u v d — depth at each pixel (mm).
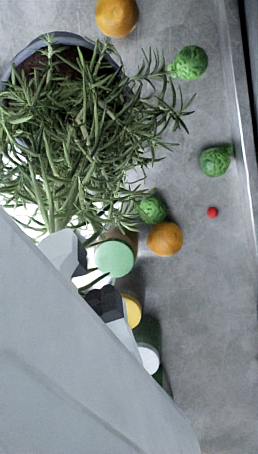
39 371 90
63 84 319
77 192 239
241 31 607
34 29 682
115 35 618
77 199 238
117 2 583
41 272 107
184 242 794
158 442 147
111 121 315
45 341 96
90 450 103
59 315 108
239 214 762
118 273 702
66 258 150
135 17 602
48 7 668
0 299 85
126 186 765
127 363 146
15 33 688
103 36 676
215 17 649
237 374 894
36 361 89
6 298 87
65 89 324
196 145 725
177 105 703
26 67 353
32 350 89
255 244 677
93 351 121
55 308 107
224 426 951
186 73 642
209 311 844
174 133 721
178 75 658
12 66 325
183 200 764
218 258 799
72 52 351
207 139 719
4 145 319
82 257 170
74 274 169
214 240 787
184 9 649
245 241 781
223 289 823
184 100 699
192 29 659
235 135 669
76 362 108
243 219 763
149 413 149
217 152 682
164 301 846
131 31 623
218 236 783
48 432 88
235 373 894
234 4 554
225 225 773
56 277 115
